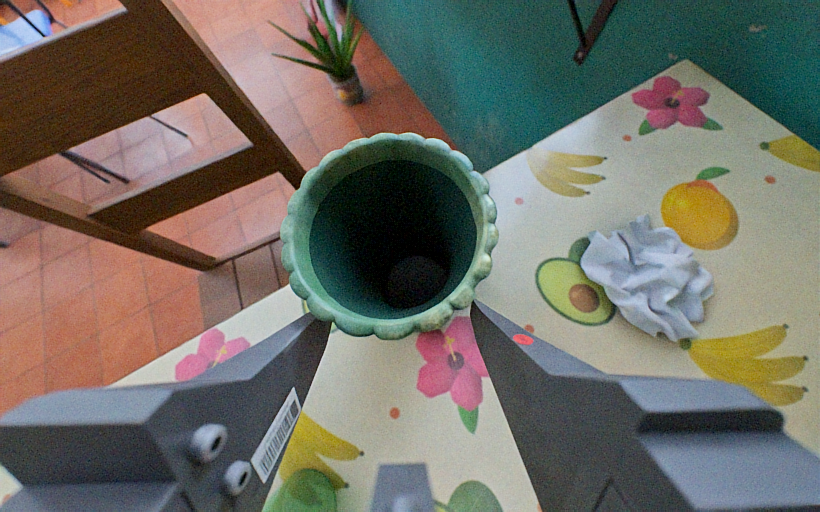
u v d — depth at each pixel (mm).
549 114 622
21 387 1066
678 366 222
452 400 232
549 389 69
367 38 1483
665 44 373
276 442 79
